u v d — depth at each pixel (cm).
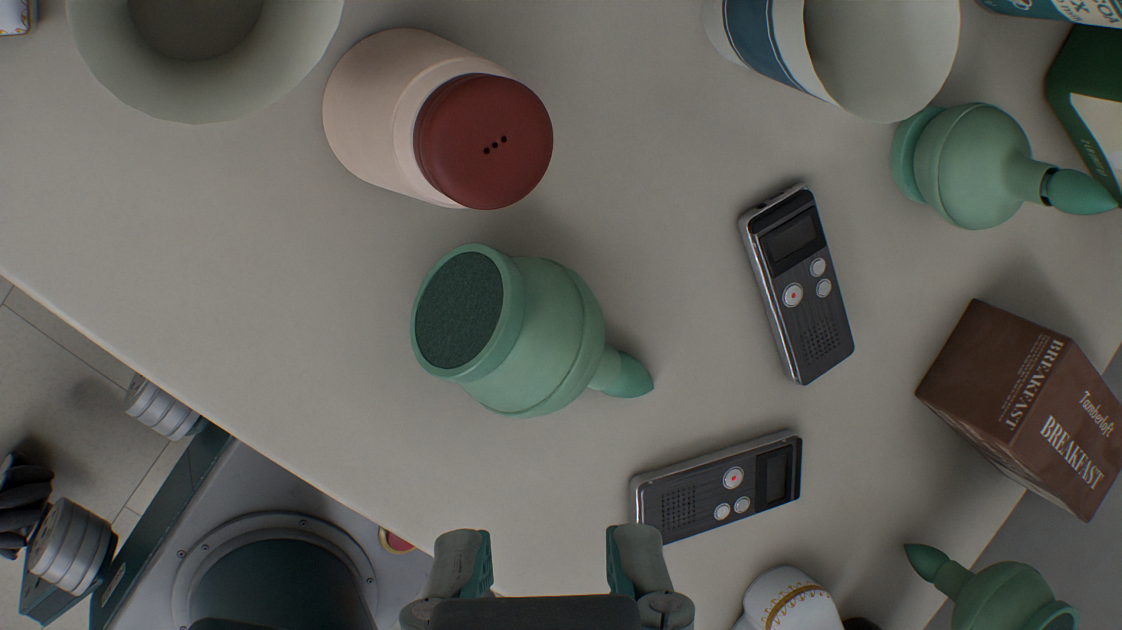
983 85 47.4
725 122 41.9
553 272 35.9
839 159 44.8
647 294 42.7
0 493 108.6
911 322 49.7
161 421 85.5
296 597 75.6
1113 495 63.4
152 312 34.6
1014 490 58.2
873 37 38.0
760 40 35.3
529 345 34.3
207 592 79.8
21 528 110.2
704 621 49.9
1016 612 44.0
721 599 49.9
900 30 36.7
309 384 37.9
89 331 33.9
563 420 42.8
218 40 32.9
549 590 45.3
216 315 35.7
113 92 23.9
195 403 36.3
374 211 37.0
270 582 77.4
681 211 42.2
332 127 33.9
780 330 45.0
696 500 45.4
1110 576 59.8
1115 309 57.8
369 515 40.6
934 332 50.6
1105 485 49.8
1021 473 50.4
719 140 42.0
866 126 45.0
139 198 33.3
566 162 39.5
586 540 45.2
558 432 42.9
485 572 21.8
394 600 93.3
